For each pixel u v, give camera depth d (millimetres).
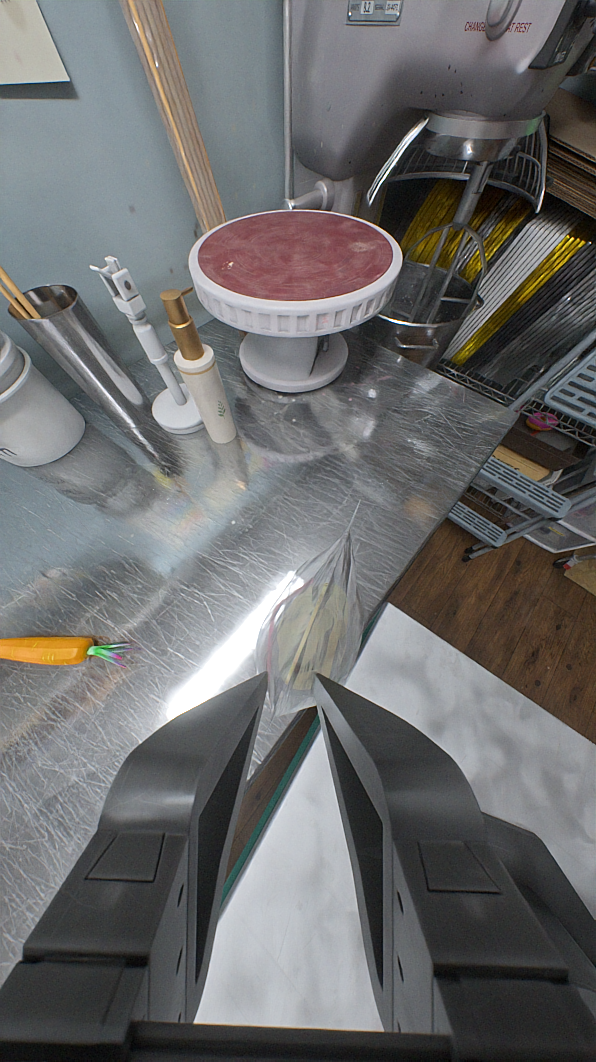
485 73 317
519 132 364
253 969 210
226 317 334
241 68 427
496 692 290
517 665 1059
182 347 279
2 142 319
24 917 209
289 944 215
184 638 298
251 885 230
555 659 1066
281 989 206
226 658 288
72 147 358
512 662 1064
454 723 278
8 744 258
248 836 856
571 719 979
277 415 452
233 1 379
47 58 304
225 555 341
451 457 406
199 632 300
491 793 254
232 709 74
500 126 356
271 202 596
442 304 700
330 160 474
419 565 1247
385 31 342
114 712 268
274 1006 202
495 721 278
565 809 248
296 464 404
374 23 342
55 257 410
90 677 282
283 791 266
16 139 325
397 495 377
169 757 51
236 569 332
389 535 350
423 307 741
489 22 284
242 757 81
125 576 330
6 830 231
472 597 1179
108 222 428
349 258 345
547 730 274
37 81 308
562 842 239
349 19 354
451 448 414
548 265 612
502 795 253
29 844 227
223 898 243
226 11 380
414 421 441
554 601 1166
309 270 331
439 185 690
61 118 338
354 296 305
